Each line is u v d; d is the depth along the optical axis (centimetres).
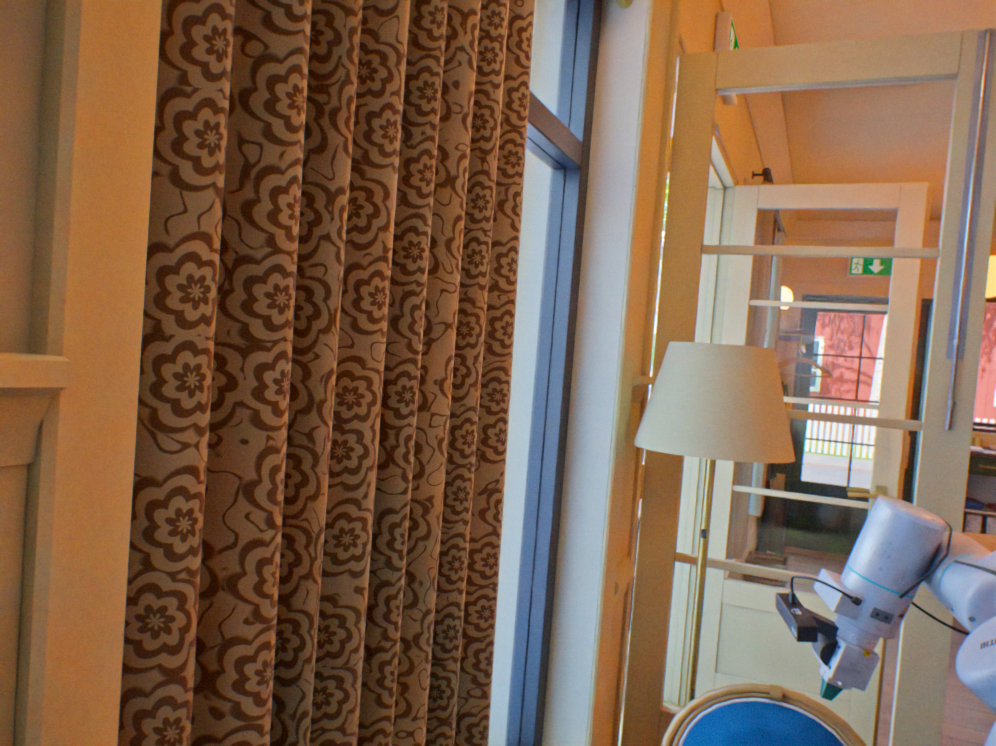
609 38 163.7
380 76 79.0
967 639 80.1
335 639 81.2
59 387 40.2
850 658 111.5
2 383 37.3
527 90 110.2
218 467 64.1
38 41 40.9
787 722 143.4
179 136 55.8
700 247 189.4
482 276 103.3
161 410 56.4
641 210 164.6
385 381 88.1
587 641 166.3
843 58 176.4
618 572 174.5
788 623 114.4
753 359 153.6
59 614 43.0
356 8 71.4
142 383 56.2
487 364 111.0
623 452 167.7
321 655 80.9
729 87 186.4
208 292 56.6
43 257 41.3
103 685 46.9
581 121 160.5
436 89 87.1
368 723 89.8
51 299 41.2
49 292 41.2
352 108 72.1
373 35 78.6
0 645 41.2
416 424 95.9
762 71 183.4
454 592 104.9
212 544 64.3
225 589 64.6
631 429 177.9
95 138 42.5
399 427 88.3
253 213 63.6
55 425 41.7
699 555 165.7
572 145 154.0
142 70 45.7
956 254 167.6
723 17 239.1
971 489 591.0
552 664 169.5
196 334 56.5
